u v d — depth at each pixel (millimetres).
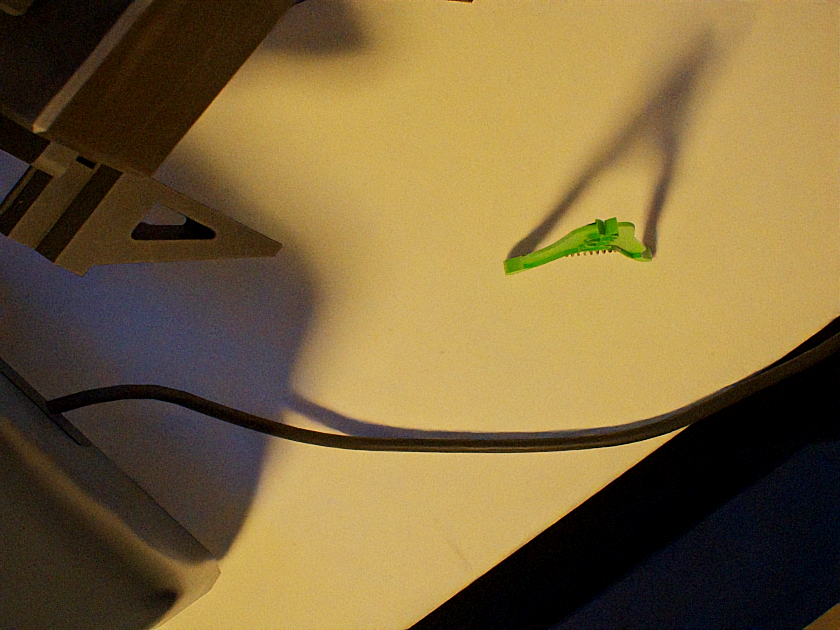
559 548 1338
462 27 600
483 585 1335
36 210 499
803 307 592
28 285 592
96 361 589
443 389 589
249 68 599
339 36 600
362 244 593
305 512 585
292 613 582
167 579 469
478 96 598
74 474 480
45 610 445
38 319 590
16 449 469
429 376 589
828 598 1058
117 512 481
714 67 599
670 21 601
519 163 596
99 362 589
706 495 1342
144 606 458
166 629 581
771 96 599
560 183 595
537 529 585
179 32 347
